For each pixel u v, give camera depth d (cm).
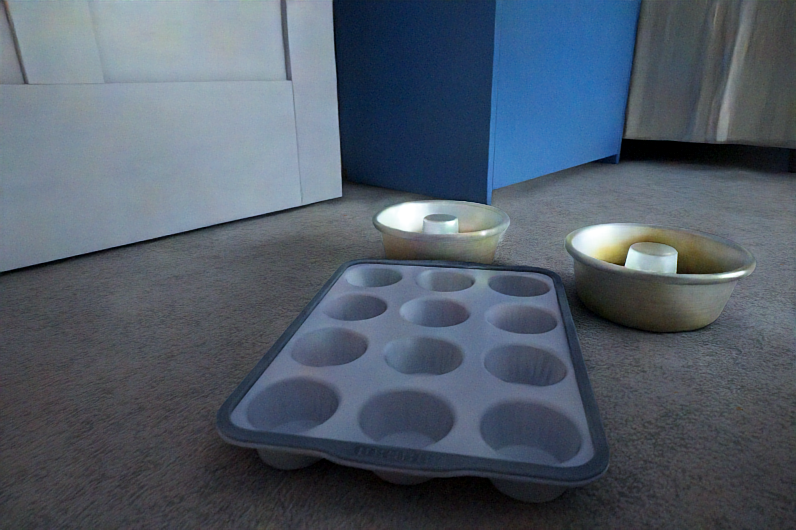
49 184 70.8
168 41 79.0
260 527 30.5
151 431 38.9
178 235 86.9
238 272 70.1
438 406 36.6
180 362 48.2
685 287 48.3
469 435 32.5
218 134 86.6
